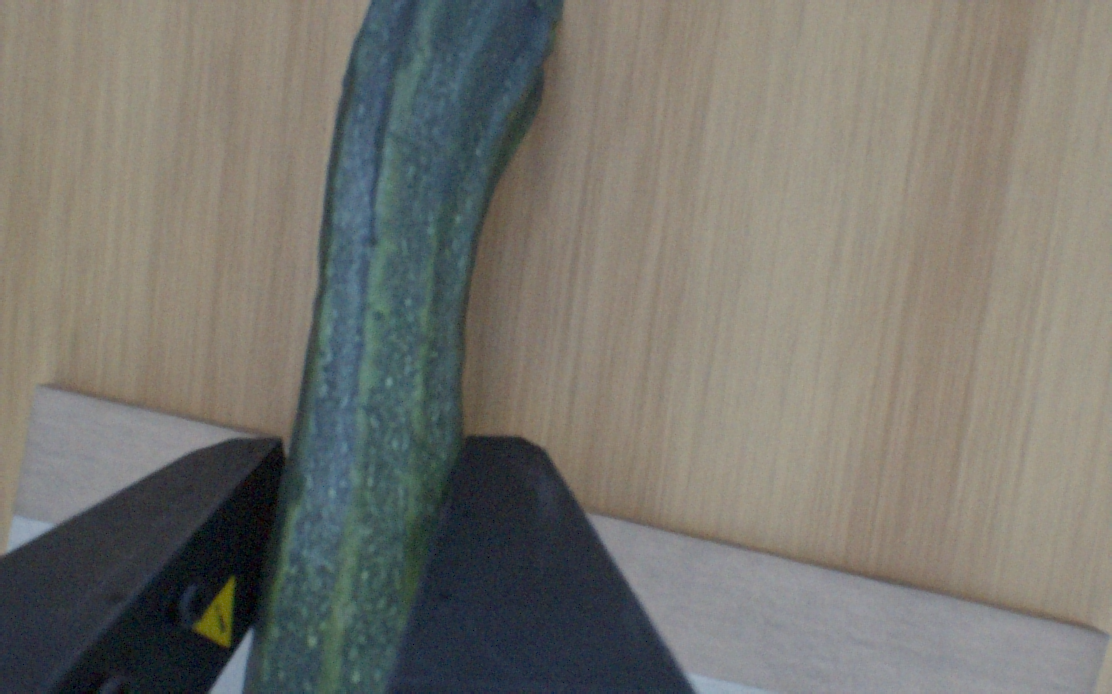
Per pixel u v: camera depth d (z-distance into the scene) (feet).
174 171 0.406
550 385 0.413
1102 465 0.412
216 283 0.411
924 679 0.407
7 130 0.406
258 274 0.410
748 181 0.402
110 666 0.223
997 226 0.402
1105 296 0.404
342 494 0.289
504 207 0.405
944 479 0.414
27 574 0.250
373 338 0.287
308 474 0.297
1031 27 0.393
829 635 0.406
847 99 0.398
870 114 0.398
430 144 0.287
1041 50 0.394
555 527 0.271
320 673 0.284
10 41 0.402
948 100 0.397
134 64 0.402
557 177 0.404
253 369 0.415
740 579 0.404
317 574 0.290
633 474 0.416
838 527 0.417
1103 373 0.407
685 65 0.398
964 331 0.407
